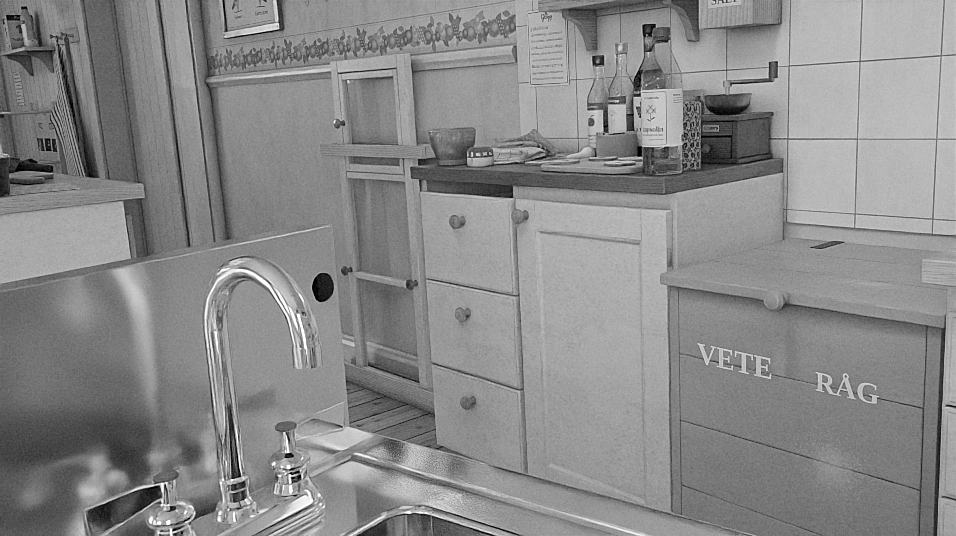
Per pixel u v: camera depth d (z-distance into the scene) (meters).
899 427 1.358
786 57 1.916
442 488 0.715
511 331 2.130
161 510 0.596
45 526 0.584
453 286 2.275
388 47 2.977
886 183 1.801
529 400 2.124
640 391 1.865
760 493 1.566
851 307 1.365
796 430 1.491
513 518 0.659
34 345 0.568
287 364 0.730
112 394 0.612
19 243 1.845
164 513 0.593
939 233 1.742
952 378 1.192
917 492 1.355
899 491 1.376
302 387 0.744
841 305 1.376
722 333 1.568
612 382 1.920
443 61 2.749
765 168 1.916
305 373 0.745
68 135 5.323
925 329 1.304
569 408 2.035
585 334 1.957
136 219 5.313
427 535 0.685
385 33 2.976
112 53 5.122
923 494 1.349
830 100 1.859
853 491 1.433
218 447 0.632
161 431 0.644
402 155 2.869
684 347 1.636
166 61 4.321
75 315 0.587
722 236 1.842
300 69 3.385
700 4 1.924
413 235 2.931
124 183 2.006
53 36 5.280
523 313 2.087
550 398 2.077
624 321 1.865
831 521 1.472
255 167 3.827
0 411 0.555
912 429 1.344
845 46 1.817
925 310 1.291
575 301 1.962
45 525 0.583
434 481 0.727
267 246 0.704
